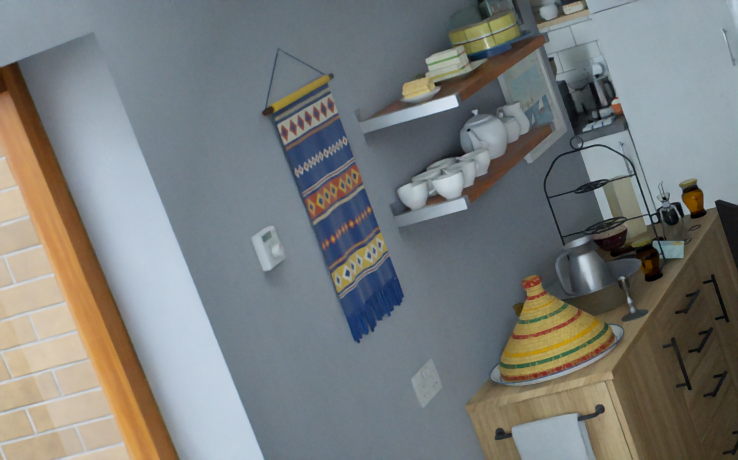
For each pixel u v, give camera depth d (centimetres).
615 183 645.6
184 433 414.0
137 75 402.5
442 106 492.5
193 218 409.4
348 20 508.6
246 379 413.4
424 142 536.0
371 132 504.7
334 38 497.7
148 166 397.7
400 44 537.3
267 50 460.8
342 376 455.2
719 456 580.3
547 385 510.1
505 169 532.6
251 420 411.1
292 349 435.7
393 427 473.8
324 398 444.2
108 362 405.7
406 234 509.4
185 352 408.2
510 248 577.1
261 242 429.6
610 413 509.2
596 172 835.4
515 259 578.7
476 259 550.2
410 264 507.0
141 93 402.3
